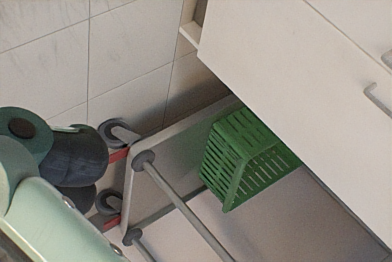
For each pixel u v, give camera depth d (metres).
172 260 2.218
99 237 0.082
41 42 1.484
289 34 1.429
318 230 2.384
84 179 0.123
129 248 2.221
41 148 0.114
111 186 2.214
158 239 2.260
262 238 2.326
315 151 1.536
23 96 1.577
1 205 0.076
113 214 2.145
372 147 1.376
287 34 1.434
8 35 1.401
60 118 1.741
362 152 1.408
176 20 1.776
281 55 1.482
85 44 1.592
